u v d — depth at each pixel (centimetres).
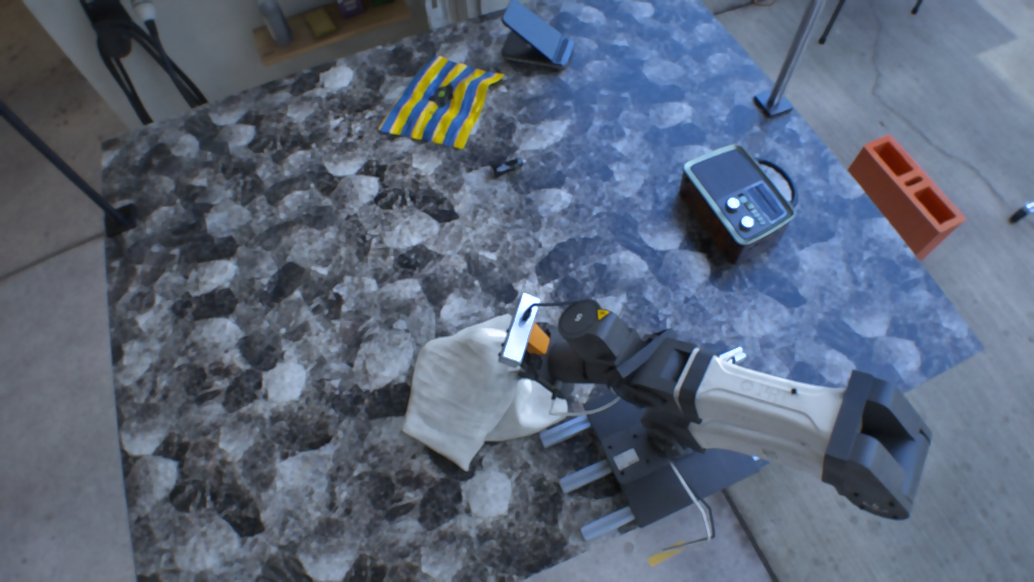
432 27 142.9
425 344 90.0
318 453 87.0
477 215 106.0
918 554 156.0
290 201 108.5
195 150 115.2
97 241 211.1
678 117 115.8
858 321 94.9
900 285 97.7
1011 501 161.2
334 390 91.5
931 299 96.4
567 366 73.1
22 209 219.7
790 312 95.9
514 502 83.4
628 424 85.5
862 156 192.5
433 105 118.1
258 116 118.9
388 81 122.3
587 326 65.1
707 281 98.9
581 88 119.9
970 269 197.3
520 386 86.9
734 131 113.9
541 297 98.2
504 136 114.4
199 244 104.7
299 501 83.9
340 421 89.2
